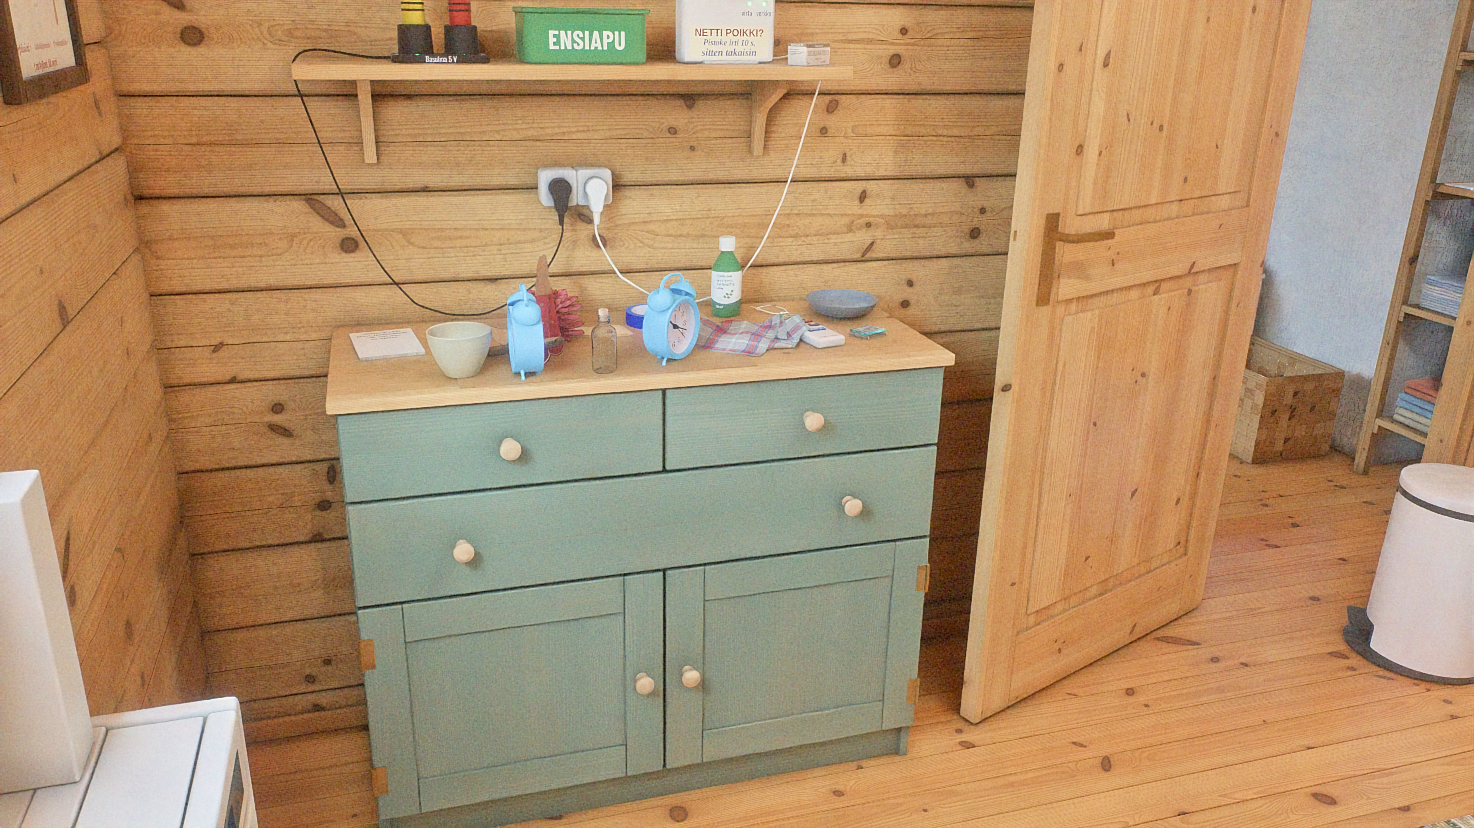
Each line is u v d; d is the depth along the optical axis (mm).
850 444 1923
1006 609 2257
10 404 1187
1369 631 2677
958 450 2499
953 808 2077
